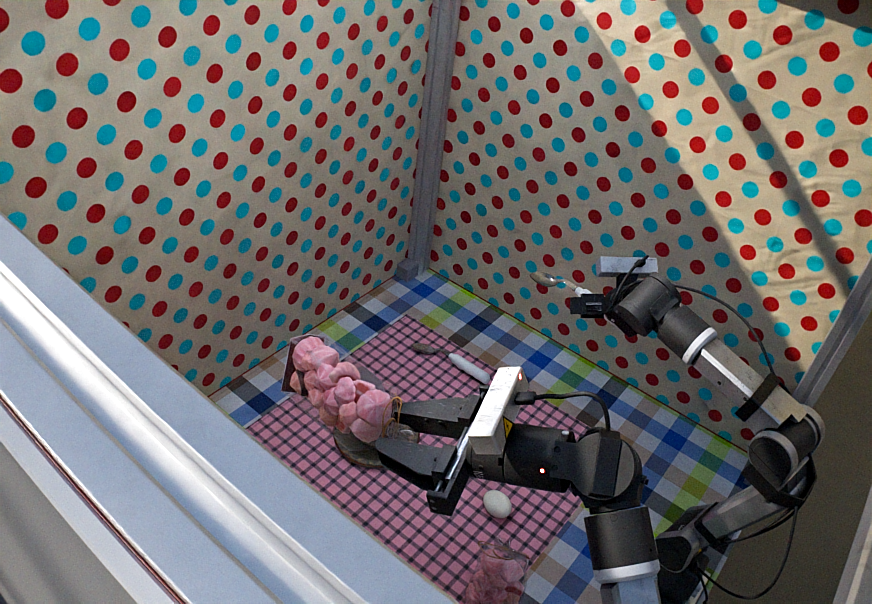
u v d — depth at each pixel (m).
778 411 0.834
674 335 0.911
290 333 1.471
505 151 1.439
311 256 1.409
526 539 1.176
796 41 0.998
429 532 1.169
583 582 1.121
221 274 1.225
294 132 1.210
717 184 1.180
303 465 1.249
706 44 1.087
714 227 1.217
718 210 1.199
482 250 1.600
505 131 1.417
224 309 1.273
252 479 0.164
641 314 0.932
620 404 1.448
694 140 1.172
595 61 1.225
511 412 0.632
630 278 1.052
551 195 1.414
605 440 0.598
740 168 1.141
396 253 1.664
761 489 0.851
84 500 0.154
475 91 1.420
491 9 1.311
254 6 1.016
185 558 0.146
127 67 0.897
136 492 0.157
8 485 0.194
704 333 0.896
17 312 0.210
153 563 0.144
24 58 0.781
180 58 0.957
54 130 0.854
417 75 1.412
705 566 1.060
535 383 1.472
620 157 1.278
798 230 1.121
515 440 0.644
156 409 0.176
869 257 1.059
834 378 1.404
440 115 1.486
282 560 0.158
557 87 1.297
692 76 1.126
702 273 1.272
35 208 0.881
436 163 1.553
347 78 1.253
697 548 0.997
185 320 1.204
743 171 1.140
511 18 1.293
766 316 1.224
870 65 0.946
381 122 1.391
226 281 1.244
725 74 1.089
